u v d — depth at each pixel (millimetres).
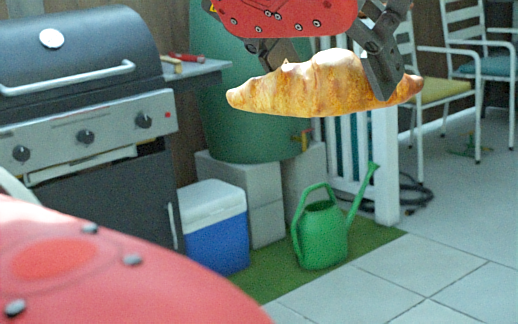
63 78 1881
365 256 2682
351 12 369
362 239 2836
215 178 2921
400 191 3324
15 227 173
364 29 386
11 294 142
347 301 2361
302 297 2418
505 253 2592
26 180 1934
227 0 405
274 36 408
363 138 2942
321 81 420
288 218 3038
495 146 3857
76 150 1954
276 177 2823
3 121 1848
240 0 398
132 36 2099
